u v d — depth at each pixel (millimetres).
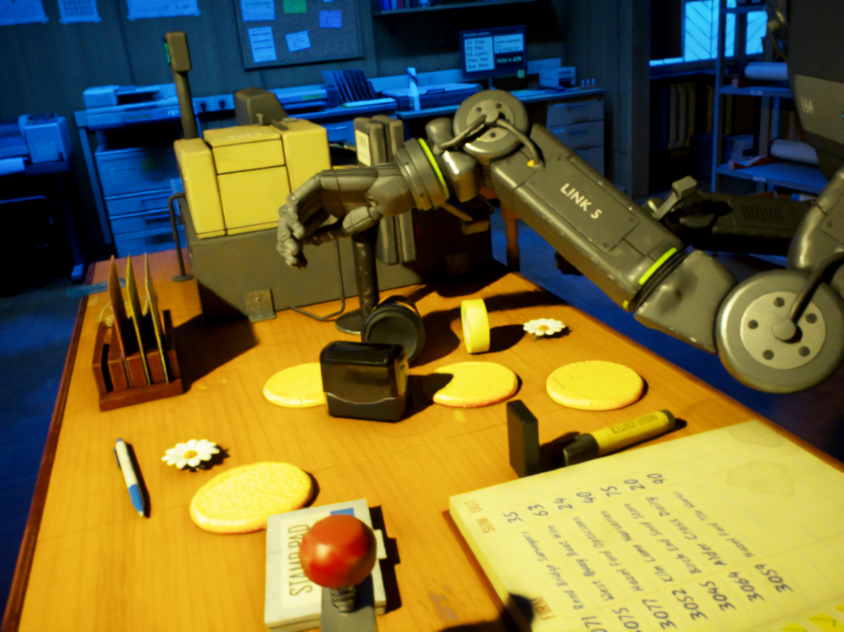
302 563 353
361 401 698
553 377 735
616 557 473
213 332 959
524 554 485
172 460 644
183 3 5013
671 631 416
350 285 1031
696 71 6428
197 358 883
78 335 994
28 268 5161
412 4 5299
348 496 594
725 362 593
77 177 5116
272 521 551
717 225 1011
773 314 578
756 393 2673
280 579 491
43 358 3579
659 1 5962
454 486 594
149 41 5016
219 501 586
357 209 723
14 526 2303
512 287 1020
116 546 560
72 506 615
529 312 929
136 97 4856
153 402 783
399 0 5268
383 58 5536
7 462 2676
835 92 792
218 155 940
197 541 557
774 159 3928
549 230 667
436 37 5615
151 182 4588
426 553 522
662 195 5541
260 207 973
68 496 629
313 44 5338
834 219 581
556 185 659
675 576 452
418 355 808
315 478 622
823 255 582
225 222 969
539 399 717
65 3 4799
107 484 642
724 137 5773
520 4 5746
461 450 643
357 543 351
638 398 696
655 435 633
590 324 876
